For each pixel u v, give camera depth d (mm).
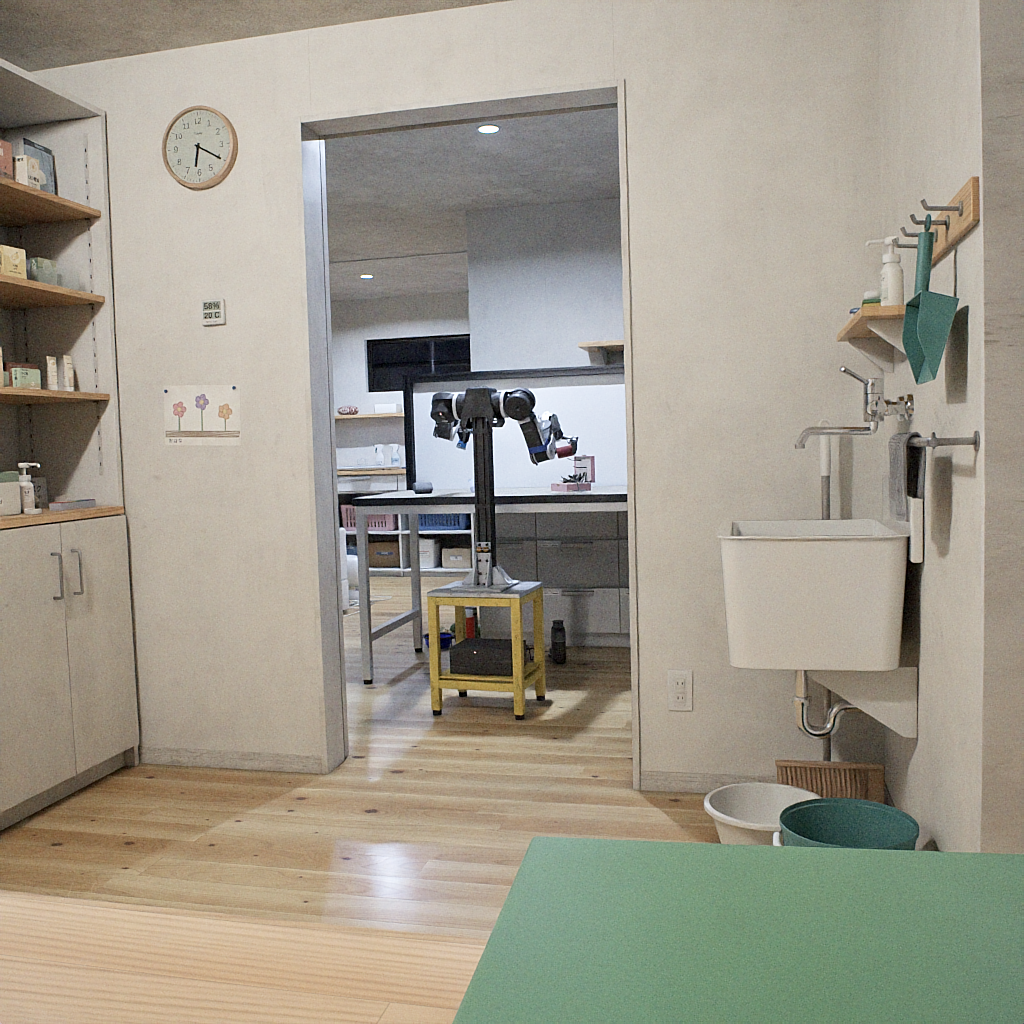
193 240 3097
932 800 2016
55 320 3186
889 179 2478
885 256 2068
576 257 5243
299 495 3077
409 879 2332
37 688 2765
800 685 2373
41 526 2793
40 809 2847
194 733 3225
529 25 2807
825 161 2651
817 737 2374
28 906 359
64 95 2924
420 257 6633
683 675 2835
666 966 194
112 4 2736
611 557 4877
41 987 303
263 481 3101
